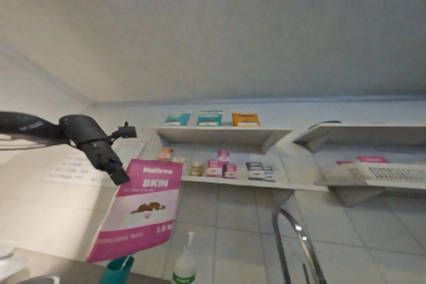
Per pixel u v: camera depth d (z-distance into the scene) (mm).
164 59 864
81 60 925
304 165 633
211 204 544
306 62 804
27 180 733
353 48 707
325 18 596
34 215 584
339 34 651
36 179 732
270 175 511
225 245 444
